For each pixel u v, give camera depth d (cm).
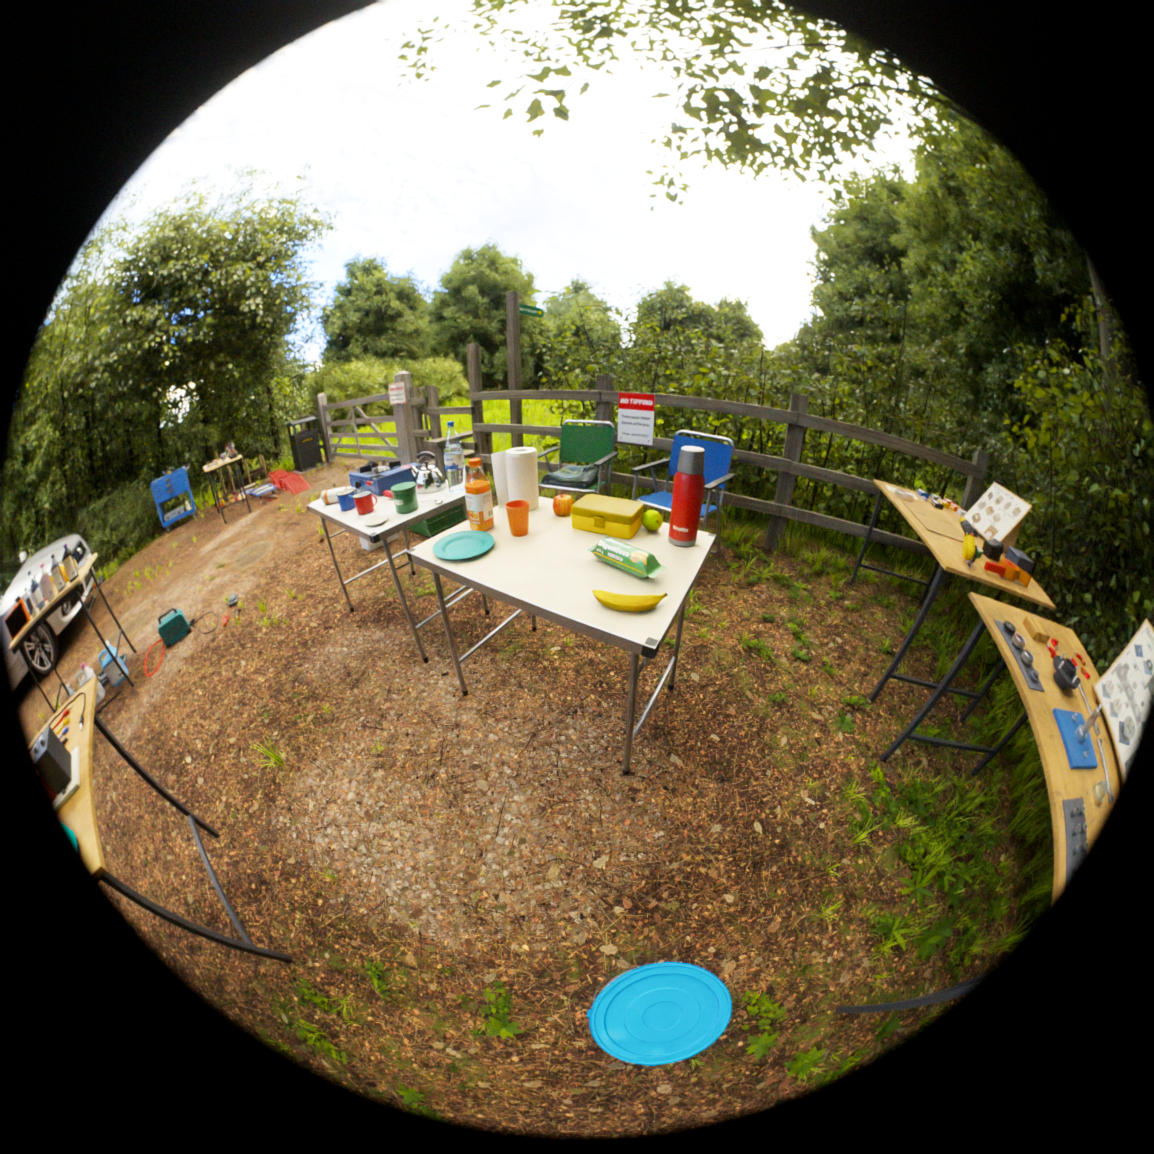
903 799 71.5
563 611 76.3
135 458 287.2
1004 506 89.7
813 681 135.6
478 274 1424.6
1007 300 169.8
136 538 258.4
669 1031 19.6
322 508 139.6
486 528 112.5
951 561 81.9
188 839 40.4
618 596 75.2
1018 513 77.9
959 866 36.0
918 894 37.4
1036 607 58.8
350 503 134.2
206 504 412.4
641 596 74.9
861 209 633.8
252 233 277.1
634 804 95.2
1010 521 82.5
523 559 96.7
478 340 1620.2
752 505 244.7
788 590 200.0
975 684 106.7
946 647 132.3
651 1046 16.5
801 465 213.4
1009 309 177.5
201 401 394.6
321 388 913.2
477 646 135.2
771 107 72.2
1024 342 179.8
